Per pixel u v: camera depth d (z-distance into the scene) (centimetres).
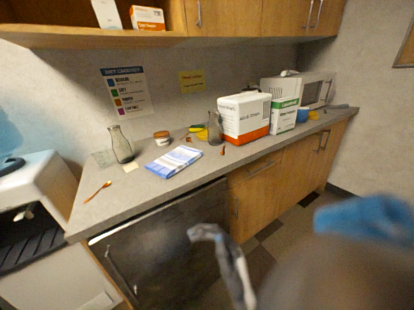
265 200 105.5
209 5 67.3
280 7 86.2
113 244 51.8
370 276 9.9
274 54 137.3
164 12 75.4
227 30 75.3
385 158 123.2
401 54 101.8
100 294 88.6
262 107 79.3
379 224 19.4
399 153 116.5
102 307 92.5
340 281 10.1
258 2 78.5
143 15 62.9
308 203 155.1
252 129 80.9
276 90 120.4
